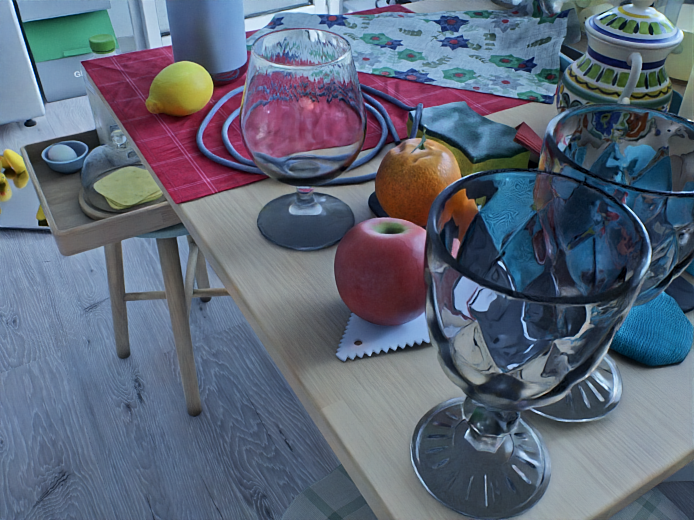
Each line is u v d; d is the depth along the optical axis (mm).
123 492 1135
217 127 630
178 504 1120
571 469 347
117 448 1203
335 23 841
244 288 453
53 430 1230
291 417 1267
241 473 1169
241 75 703
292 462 1189
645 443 361
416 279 385
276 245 492
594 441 361
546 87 717
